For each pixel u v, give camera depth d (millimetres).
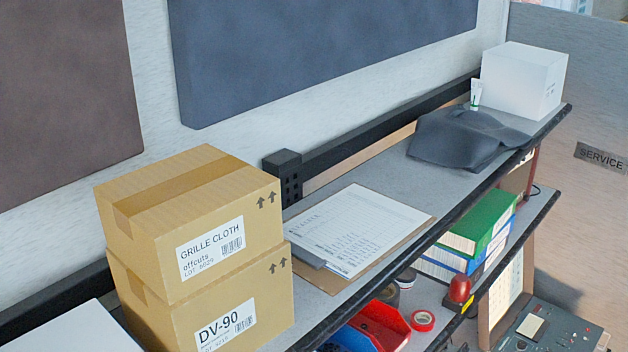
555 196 1796
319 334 777
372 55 1179
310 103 1150
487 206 1410
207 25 796
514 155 1320
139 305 675
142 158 847
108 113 709
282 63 958
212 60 828
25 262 726
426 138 1285
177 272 590
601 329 1851
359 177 1214
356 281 885
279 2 900
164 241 561
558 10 1739
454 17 1440
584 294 2058
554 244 2097
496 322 1892
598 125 1781
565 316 1928
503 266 1453
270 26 903
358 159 1382
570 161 1918
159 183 659
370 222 1039
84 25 635
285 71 972
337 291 858
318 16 992
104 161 729
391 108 1432
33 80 604
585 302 2066
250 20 862
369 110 1347
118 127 730
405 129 1534
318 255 944
